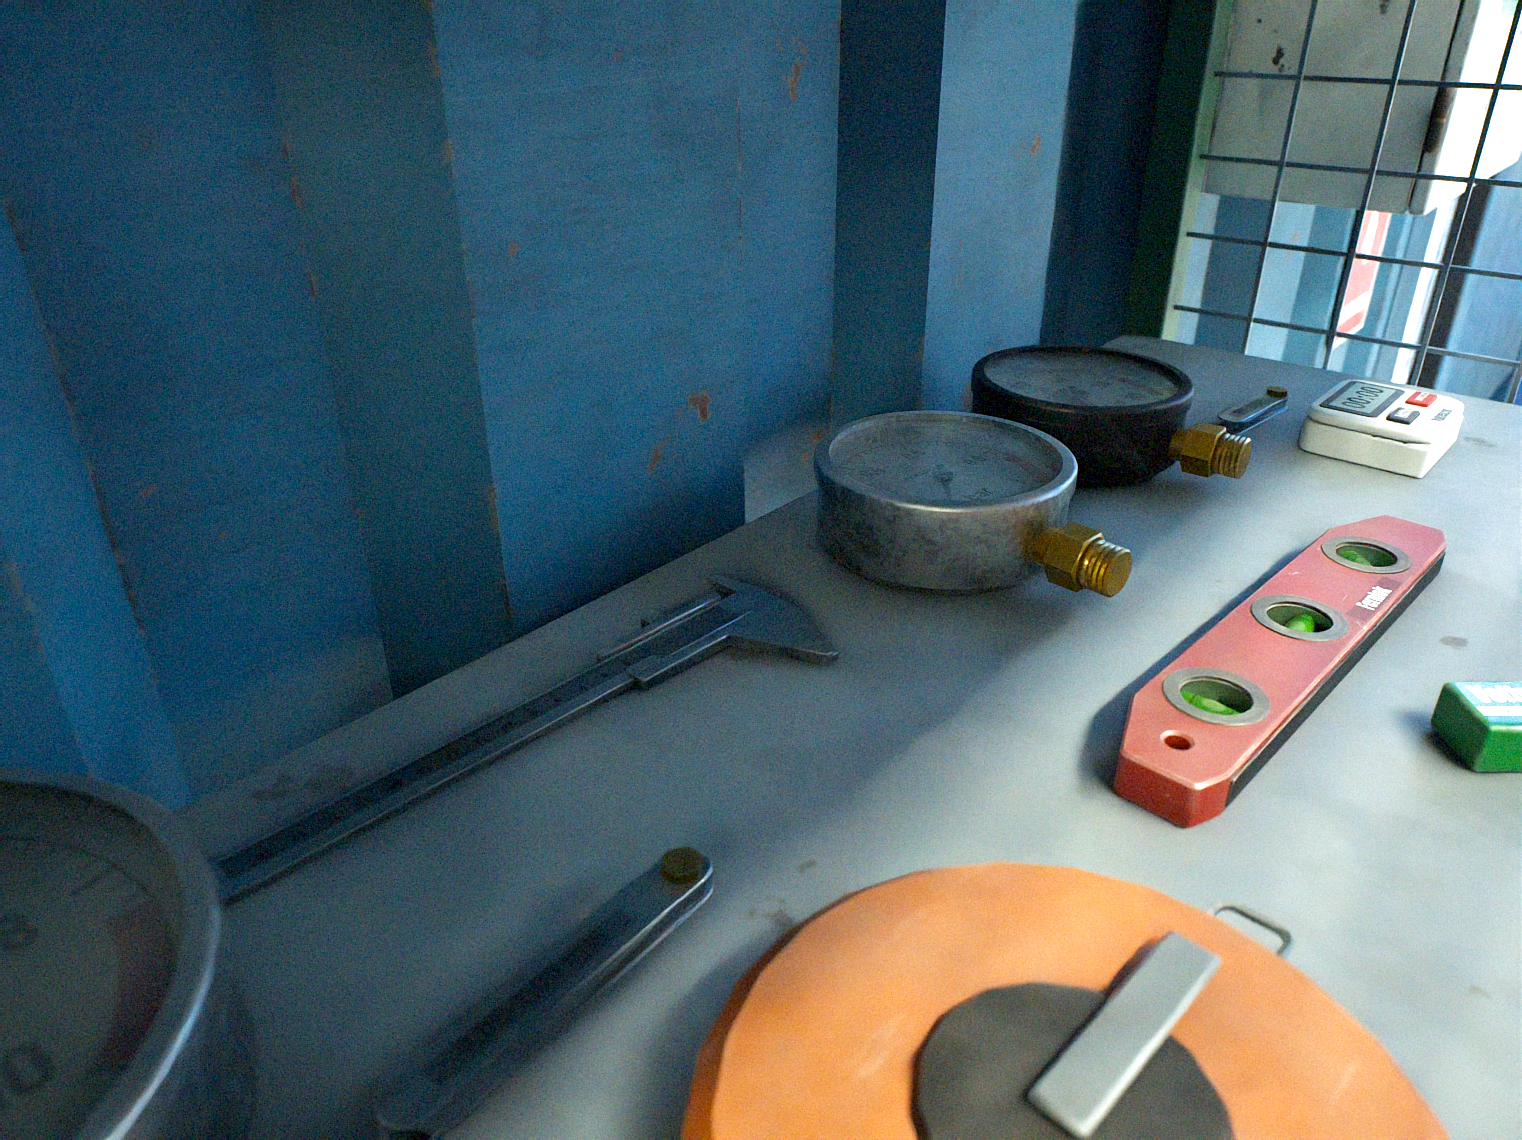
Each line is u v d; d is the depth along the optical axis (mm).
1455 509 511
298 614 388
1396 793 331
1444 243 1594
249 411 352
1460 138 745
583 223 388
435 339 366
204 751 376
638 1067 247
